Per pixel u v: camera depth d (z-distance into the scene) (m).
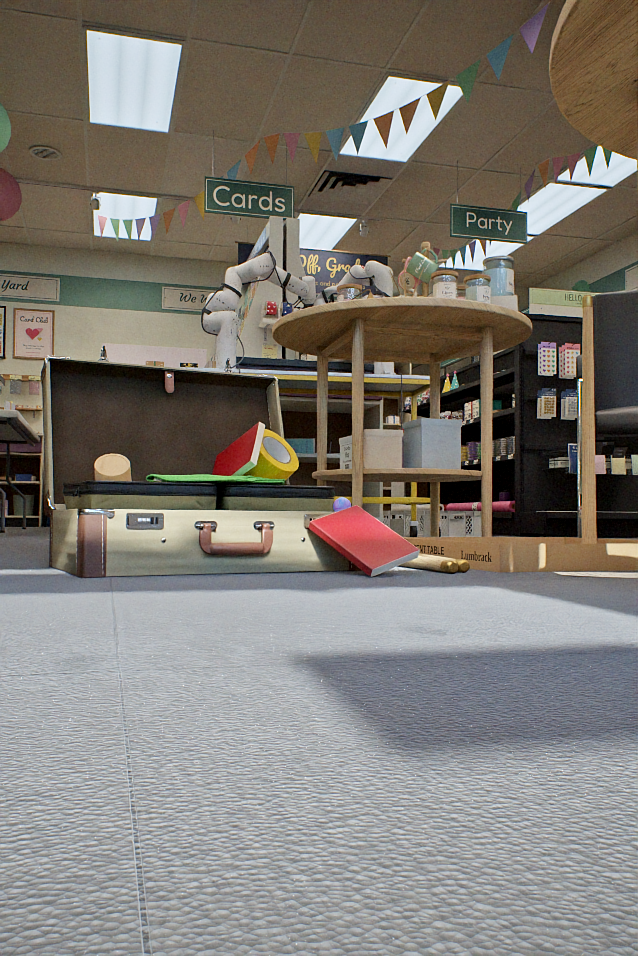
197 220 7.889
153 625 0.787
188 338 9.018
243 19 4.722
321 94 5.540
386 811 0.292
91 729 0.402
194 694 0.482
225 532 1.504
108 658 0.603
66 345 8.693
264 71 5.262
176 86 5.402
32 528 7.008
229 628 0.769
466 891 0.230
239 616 0.862
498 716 0.434
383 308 2.496
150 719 0.422
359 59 5.120
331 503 1.678
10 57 5.141
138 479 1.873
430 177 6.863
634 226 7.988
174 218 7.842
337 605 0.978
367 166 6.636
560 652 0.645
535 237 8.224
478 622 0.827
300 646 0.664
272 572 1.560
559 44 1.112
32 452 8.199
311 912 0.217
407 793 0.311
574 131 6.048
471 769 0.342
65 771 0.336
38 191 7.229
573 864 0.249
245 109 5.748
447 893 0.229
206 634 0.728
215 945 0.201
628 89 1.226
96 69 5.225
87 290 8.770
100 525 1.404
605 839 0.269
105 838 0.266
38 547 2.742
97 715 0.430
